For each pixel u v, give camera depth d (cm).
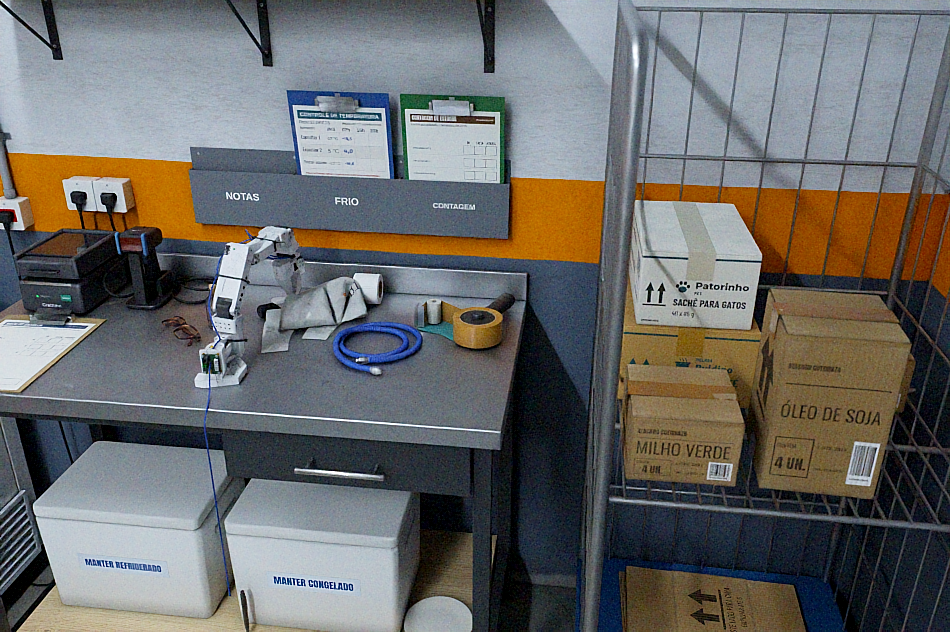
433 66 182.7
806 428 131.0
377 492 197.2
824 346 124.8
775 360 131.0
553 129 185.0
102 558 195.9
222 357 159.2
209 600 199.0
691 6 171.0
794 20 169.7
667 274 151.4
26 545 235.0
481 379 165.5
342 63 184.9
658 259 150.4
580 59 178.1
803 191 183.7
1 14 190.3
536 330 206.1
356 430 152.1
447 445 150.9
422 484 156.7
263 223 200.6
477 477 156.6
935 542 176.4
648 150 184.3
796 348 125.7
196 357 173.2
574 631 224.1
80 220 203.1
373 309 195.8
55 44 191.1
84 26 189.0
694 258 149.5
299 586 191.8
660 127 181.9
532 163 188.8
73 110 197.7
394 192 193.1
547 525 230.5
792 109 176.9
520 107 183.9
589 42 176.4
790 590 212.7
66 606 204.3
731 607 207.1
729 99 177.6
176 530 189.7
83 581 200.2
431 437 150.6
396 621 193.5
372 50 182.9
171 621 200.0
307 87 188.2
